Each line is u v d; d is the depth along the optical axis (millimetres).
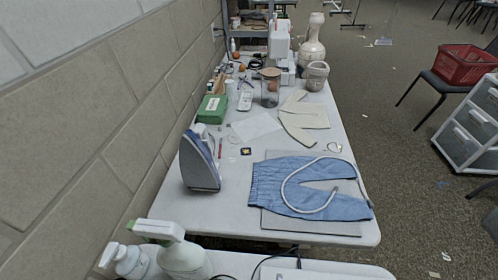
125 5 575
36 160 375
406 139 1968
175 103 904
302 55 1217
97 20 487
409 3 6037
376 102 2430
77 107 447
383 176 1667
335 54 3494
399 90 2610
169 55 831
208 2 1274
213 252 595
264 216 658
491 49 1792
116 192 574
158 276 555
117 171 573
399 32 4227
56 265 422
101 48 502
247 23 1775
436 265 1210
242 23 1832
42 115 381
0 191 329
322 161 804
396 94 2545
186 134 546
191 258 446
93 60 481
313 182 746
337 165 788
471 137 1512
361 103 2422
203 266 474
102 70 507
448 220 1398
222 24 1648
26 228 366
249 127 996
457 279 1161
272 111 1086
